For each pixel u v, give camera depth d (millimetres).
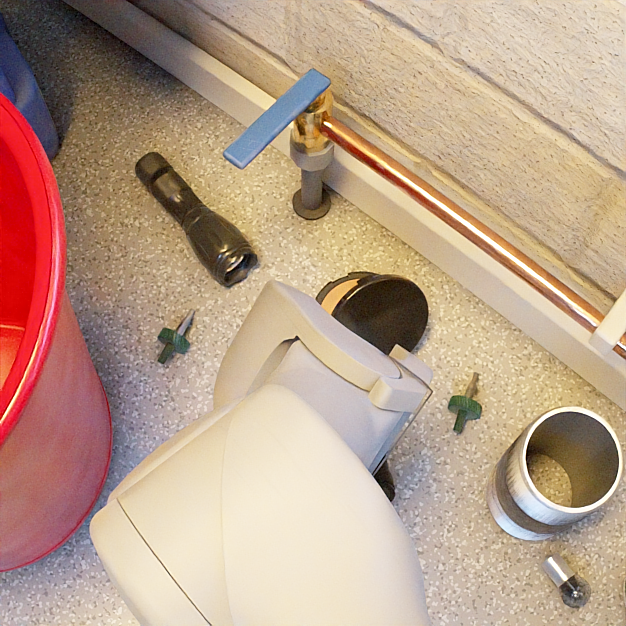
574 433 615
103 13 796
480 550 657
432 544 659
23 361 379
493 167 600
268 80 723
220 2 674
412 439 687
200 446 246
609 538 659
